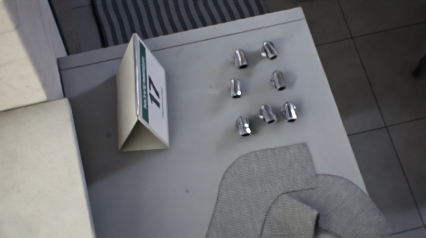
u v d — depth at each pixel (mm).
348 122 1985
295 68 1082
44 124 863
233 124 1043
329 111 1054
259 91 1065
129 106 964
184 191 1001
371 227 981
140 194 998
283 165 1015
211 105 1055
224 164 1018
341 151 1029
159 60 1083
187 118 1046
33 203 824
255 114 1050
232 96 1032
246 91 1065
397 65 2059
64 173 839
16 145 852
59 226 813
